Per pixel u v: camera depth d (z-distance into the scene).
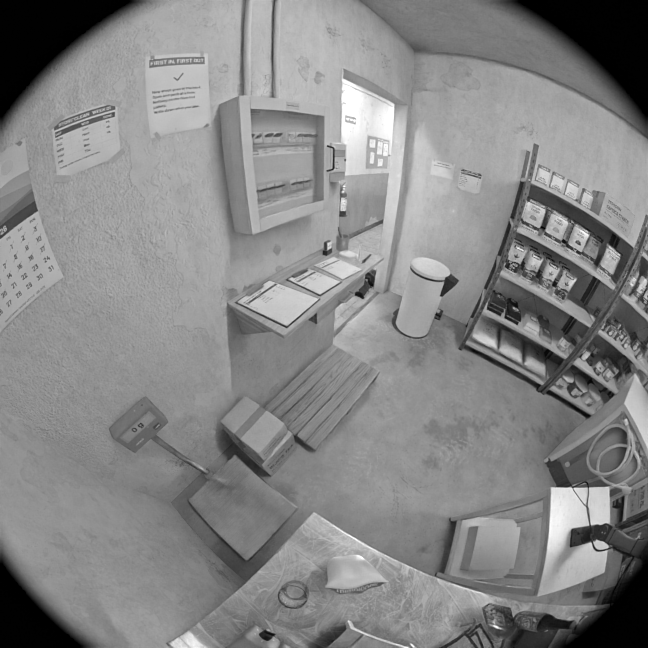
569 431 1.305
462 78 0.832
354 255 1.204
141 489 0.845
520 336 1.936
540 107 0.614
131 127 0.305
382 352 2.033
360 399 1.704
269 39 0.344
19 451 0.216
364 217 3.946
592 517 0.293
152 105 0.302
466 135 1.203
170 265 0.657
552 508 0.395
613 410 0.659
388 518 1.099
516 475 1.164
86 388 0.519
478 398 1.668
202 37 0.211
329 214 1.226
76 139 0.197
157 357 0.754
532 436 1.358
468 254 1.881
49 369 0.381
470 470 1.260
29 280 0.262
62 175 0.225
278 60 0.429
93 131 0.223
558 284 1.174
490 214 1.524
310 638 0.235
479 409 1.595
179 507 1.067
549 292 1.300
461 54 0.645
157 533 0.642
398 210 2.000
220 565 0.800
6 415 0.222
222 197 0.687
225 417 1.147
